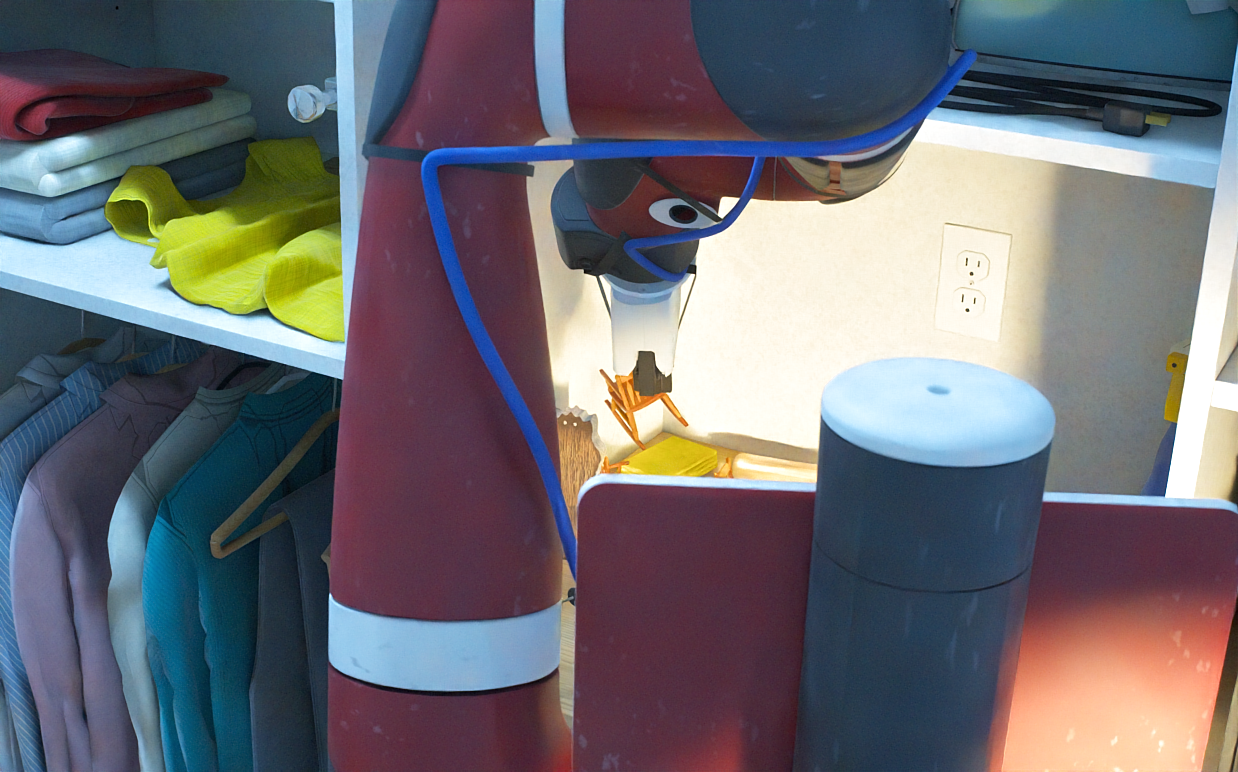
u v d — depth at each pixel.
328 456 1.914
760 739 0.654
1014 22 1.435
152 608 1.720
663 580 0.630
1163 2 1.386
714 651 0.640
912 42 0.666
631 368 1.287
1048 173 1.608
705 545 0.624
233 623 1.806
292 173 1.884
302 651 1.895
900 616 0.571
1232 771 1.155
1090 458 1.677
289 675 1.880
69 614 1.908
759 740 0.654
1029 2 1.429
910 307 1.729
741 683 0.644
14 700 1.931
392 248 0.695
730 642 0.638
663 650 0.641
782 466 1.750
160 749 1.844
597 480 0.627
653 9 0.669
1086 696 0.639
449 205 0.690
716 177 1.089
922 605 0.567
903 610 0.570
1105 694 0.638
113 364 1.942
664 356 1.272
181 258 1.540
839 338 1.783
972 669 0.580
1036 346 1.670
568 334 1.697
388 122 0.695
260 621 1.813
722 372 1.872
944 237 1.679
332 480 1.839
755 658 0.640
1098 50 1.407
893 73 0.669
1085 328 1.637
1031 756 0.650
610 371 1.795
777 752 0.656
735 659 0.641
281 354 1.446
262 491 1.735
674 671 0.644
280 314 1.479
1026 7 1.429
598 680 0.650
